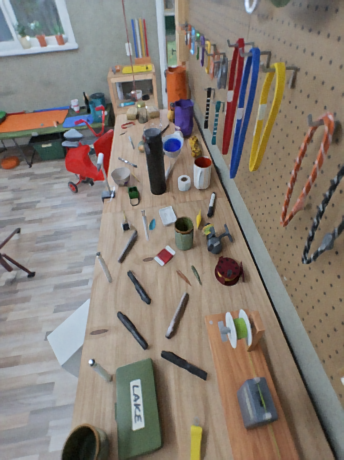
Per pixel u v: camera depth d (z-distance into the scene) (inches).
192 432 17.85
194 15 45.14
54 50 106.22
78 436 17.09
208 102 37.75
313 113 14.92
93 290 27.48
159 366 21.70
